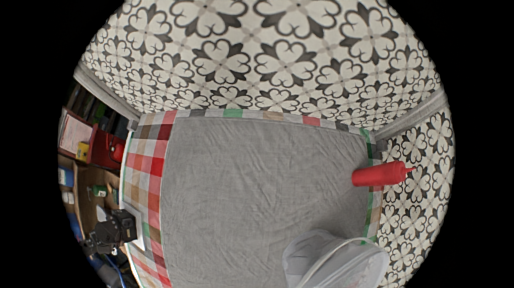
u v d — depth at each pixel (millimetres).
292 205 280
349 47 105
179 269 223
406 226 117
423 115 87
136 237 220
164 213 270
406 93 108
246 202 283
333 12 60
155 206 275
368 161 303
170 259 231
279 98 280
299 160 306
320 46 125
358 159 304
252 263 241
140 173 298
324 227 262
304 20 90
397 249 108
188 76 211
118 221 178
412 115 135
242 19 100
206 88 256
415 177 136
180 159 308
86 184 229
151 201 278
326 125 331
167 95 268
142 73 165
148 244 237
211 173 299
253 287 216
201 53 157
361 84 167
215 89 261
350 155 308
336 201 278
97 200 318
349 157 306
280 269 234
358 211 266
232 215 275
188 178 296
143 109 322
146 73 170
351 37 86
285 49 148
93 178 315
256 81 232
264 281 223
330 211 272
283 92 256
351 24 65
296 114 338
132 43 78
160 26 77
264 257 246
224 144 317
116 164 580
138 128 339
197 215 273
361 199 274
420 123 114
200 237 258
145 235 245
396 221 170
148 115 350
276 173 299
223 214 276
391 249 134
